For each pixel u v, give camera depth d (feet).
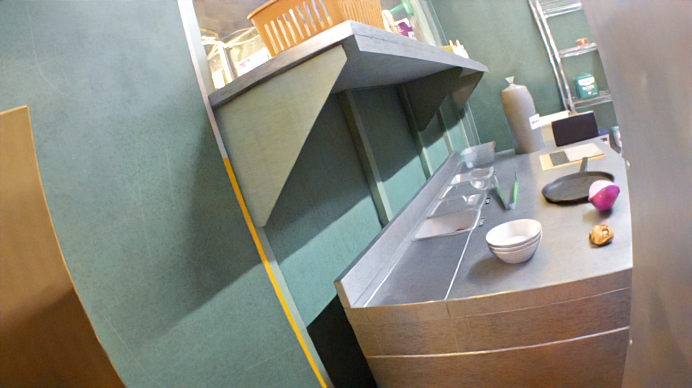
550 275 1.738
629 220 1.842
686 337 0.464
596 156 3.327
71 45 1.126
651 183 0.702
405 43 2.033
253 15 1.972
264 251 2.102
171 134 1.601
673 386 0.493
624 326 1.517
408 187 4.514
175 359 1.353
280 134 1.794
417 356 2.175
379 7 2.360
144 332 1.264
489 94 8.589
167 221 1.503
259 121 1.826
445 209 3.525
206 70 1.942
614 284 1.495
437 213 3.530
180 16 1.719
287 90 1.701
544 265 1.862
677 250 0.548
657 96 0.525
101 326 1.099
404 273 2.496
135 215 1.361
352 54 1.834
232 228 1.840
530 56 7.803
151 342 1.278
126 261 1.278
